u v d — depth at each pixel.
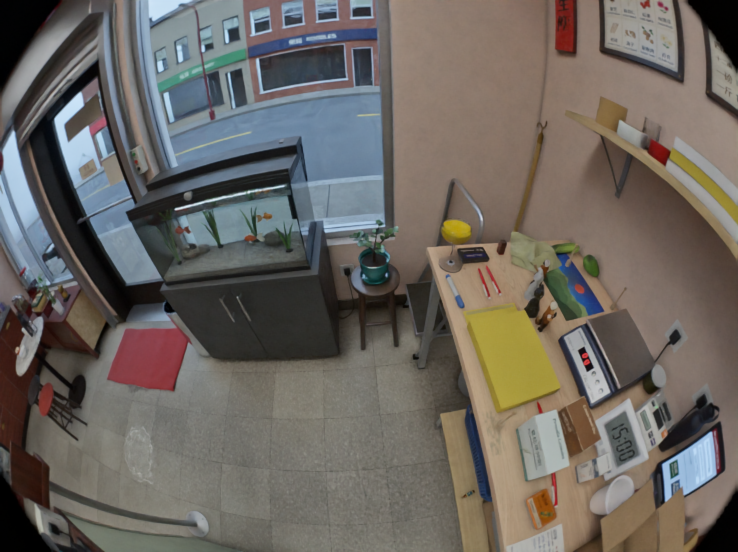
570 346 0.639
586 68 0.606
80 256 1.286
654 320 0.558
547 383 0.583
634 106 0.463
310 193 3.151
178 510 0.869
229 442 1.249
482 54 0.847
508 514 0.393
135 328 1.805
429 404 1.424
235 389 1.496
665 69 0.236
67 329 1.258
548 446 0.412
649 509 0.181
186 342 1.721
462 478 0.980
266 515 0.966
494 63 0.873
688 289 0.402
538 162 1.174
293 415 1.397
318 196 3.082
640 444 0.322
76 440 0.916
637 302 0.647
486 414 0.580
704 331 0.322
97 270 1.508
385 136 1.192
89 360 1.505
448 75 0.931
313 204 2.957
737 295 0.187
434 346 1.688
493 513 0.488
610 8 0.284
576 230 0.983
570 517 0.338
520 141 1.153
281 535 0.891
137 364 1.551
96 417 1.148
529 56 0.821
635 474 0.343
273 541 0.858
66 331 1.277
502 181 1.320
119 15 0.339
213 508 0.939
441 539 0.873
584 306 0.779
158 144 1.006
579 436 0.431
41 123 0.508
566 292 0.830
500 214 1.472
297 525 0.944
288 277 1.129
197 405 1.393
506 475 0.464
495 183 1.328
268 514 0.972
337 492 1.090
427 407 1.412
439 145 1.175
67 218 1.095
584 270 0.903
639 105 0.438
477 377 0.654
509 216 1.484
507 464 0.483
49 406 0.710
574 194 0.953
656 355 0.532
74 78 0.404
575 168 0.905
